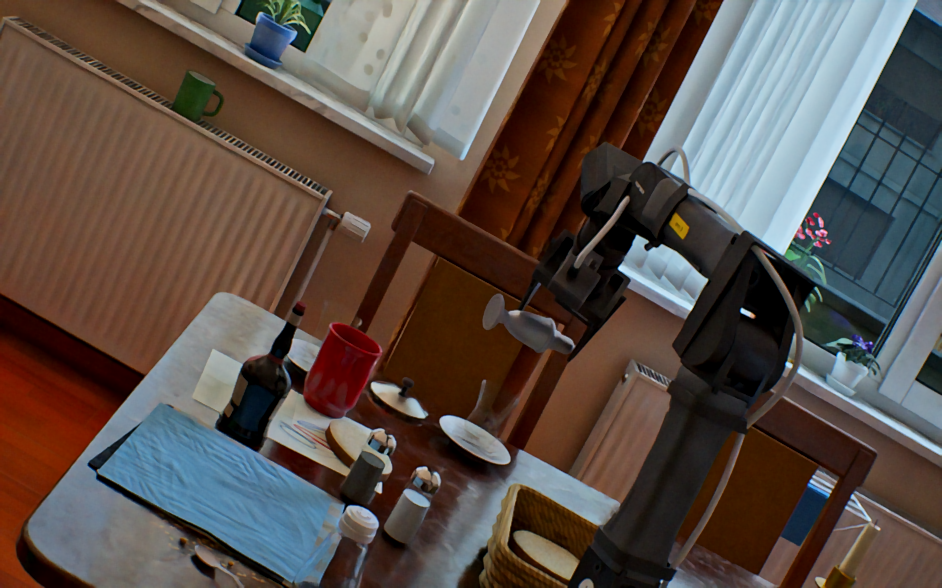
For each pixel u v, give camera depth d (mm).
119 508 1152
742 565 2314
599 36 2652
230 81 3062
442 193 3113
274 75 2975
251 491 1319
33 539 1029
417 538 1443
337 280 3163
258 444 1446
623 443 3108
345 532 1143
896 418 3298
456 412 2231
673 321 3173
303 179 3038
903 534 3156
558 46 2725
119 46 3047
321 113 2991
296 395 1642
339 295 3171
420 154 3039
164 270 3034
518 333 1520
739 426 1168
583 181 1454
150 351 3077
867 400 3289
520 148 2746
